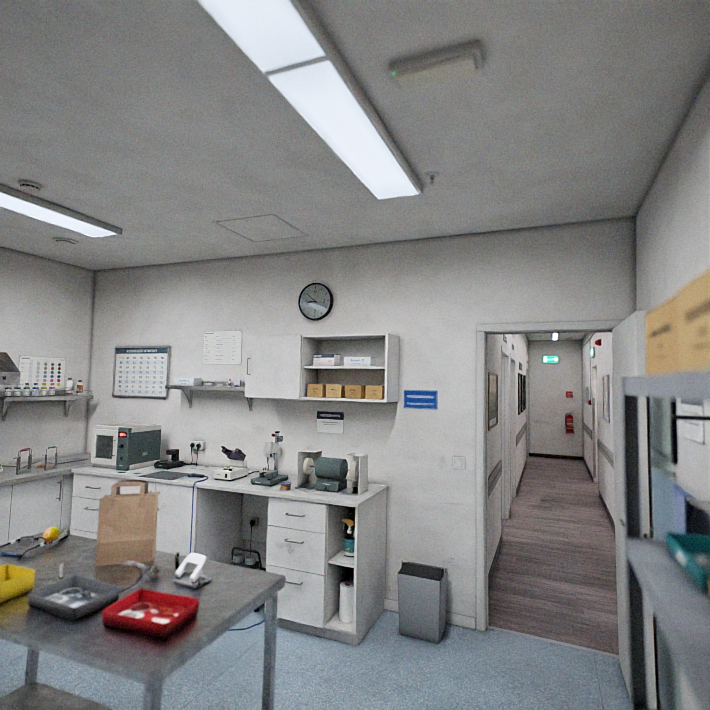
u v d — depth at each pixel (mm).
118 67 1721
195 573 1816
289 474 3943
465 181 2590
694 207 1838
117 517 2041
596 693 2676
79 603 1671
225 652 2970
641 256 2879
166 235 3680
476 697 2603
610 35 1523
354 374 3752
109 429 4112
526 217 3127
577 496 7344
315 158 2357
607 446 6291
